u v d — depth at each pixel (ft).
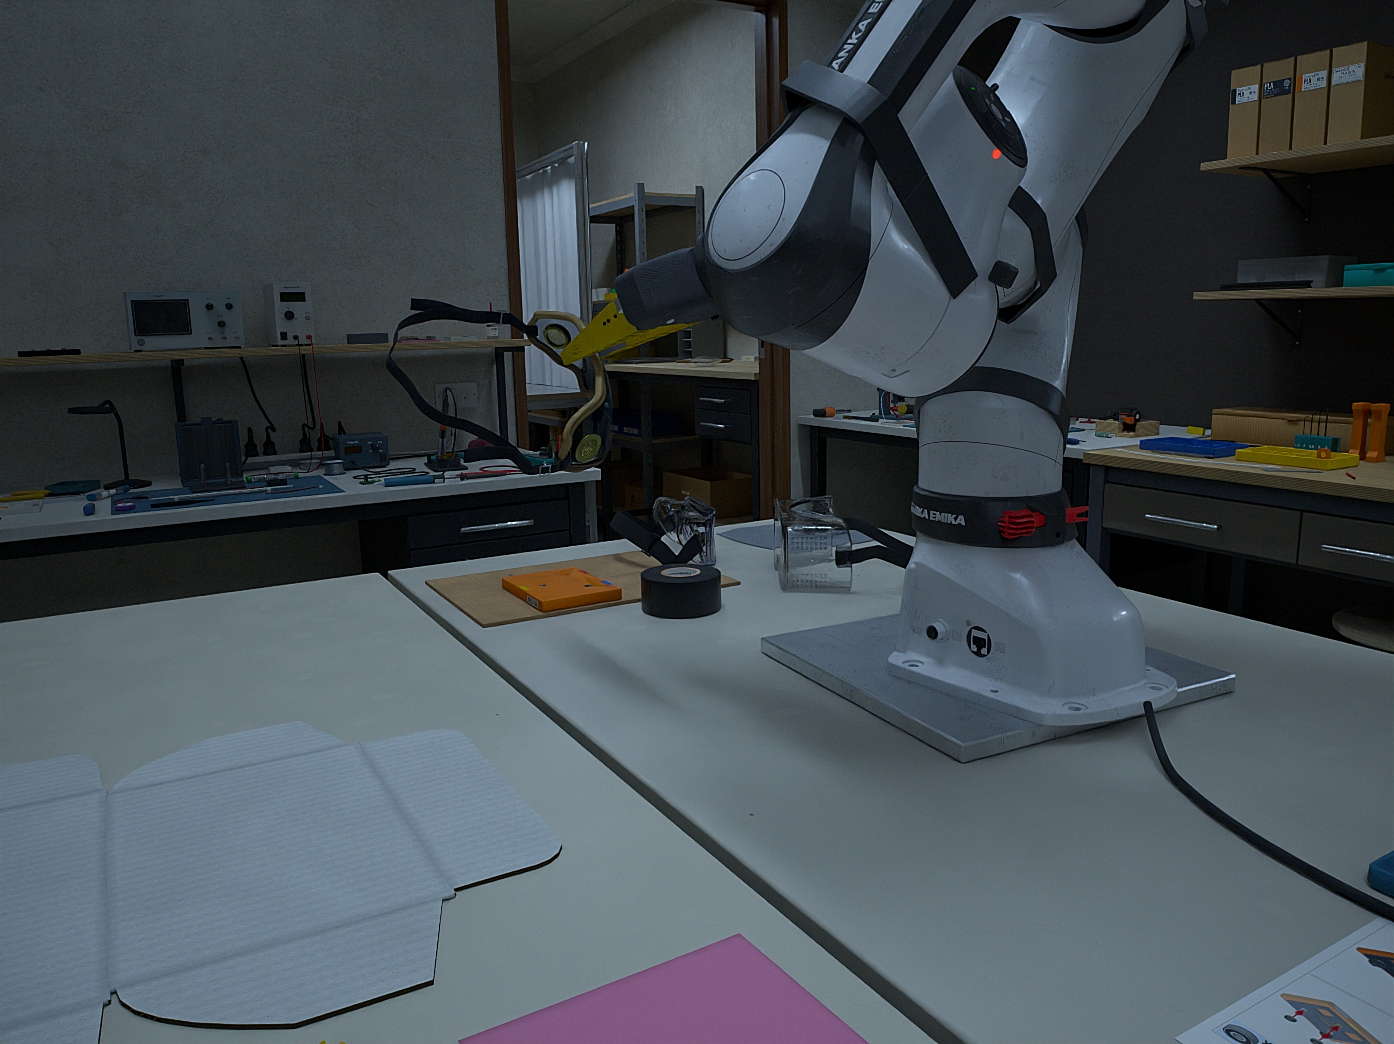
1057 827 1.901
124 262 7.809
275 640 3.189
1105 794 2.027
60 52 7.382
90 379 7.819
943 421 2.529
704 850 1.856
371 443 8.124
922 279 1.717
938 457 2.558
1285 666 2.727
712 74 15.437
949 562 2.543
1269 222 8.353
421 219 8.875
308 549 8.836
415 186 8.806
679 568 3.481
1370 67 6.878
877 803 2.019
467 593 3.656
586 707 2.570
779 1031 1.367
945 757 2.223
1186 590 9.441
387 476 7.699
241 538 8.550
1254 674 2.674
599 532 17.705
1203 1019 1.361
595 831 1.934
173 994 1.450
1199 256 8.939
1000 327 2.603
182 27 7.747
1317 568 6.316
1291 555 6.391
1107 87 2.219
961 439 2.499
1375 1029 1.321
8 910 1.669
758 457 11.789
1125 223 9.554
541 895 1.717
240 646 3.134
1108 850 1.812
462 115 8.907
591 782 2.145
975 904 1.657
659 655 2.963
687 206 16.429
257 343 8.377
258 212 8.225
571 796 2.082
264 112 8.129
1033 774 2.127
